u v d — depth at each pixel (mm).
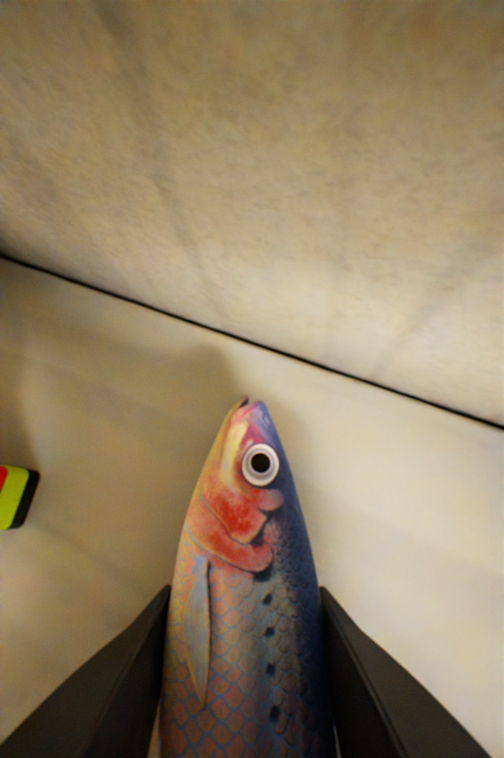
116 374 187
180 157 93
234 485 127
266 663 114
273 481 128
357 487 156
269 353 180
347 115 68
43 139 110
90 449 176
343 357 161
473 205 74
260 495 126
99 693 91
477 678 135
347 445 162
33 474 170
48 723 87
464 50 56
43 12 78
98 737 86
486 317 102
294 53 63
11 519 161
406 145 68
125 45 74
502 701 133
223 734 110
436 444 158
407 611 141
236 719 111
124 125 91
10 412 187
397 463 157
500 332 105
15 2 80
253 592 118
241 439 133
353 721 105
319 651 121
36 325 202
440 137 65
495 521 147
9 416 187
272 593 118
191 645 114
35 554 164
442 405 166
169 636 122
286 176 85
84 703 90
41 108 99
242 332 182
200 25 65
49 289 208
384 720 86
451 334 115
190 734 112
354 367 167
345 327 137
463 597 141
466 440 157
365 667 99
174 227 122
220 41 66
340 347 154
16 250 208
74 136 103
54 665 151
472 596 141
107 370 188
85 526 165
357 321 130
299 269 115
